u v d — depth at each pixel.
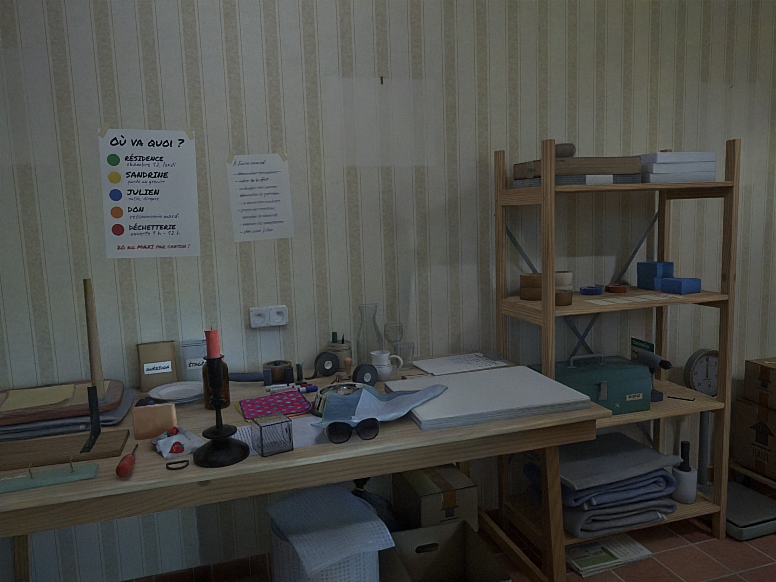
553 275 2.010
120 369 2.035
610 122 2.482
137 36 1.935
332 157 2.163
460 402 1.671
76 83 1.900
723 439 2.314
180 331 2.078
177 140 2.004
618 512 2.196
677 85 2.557
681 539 2.383
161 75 1.969
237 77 2.038
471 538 1.966
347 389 1.826
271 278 2.149
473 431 1.533
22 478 1.313
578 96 2.425
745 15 2.619
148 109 1.969
